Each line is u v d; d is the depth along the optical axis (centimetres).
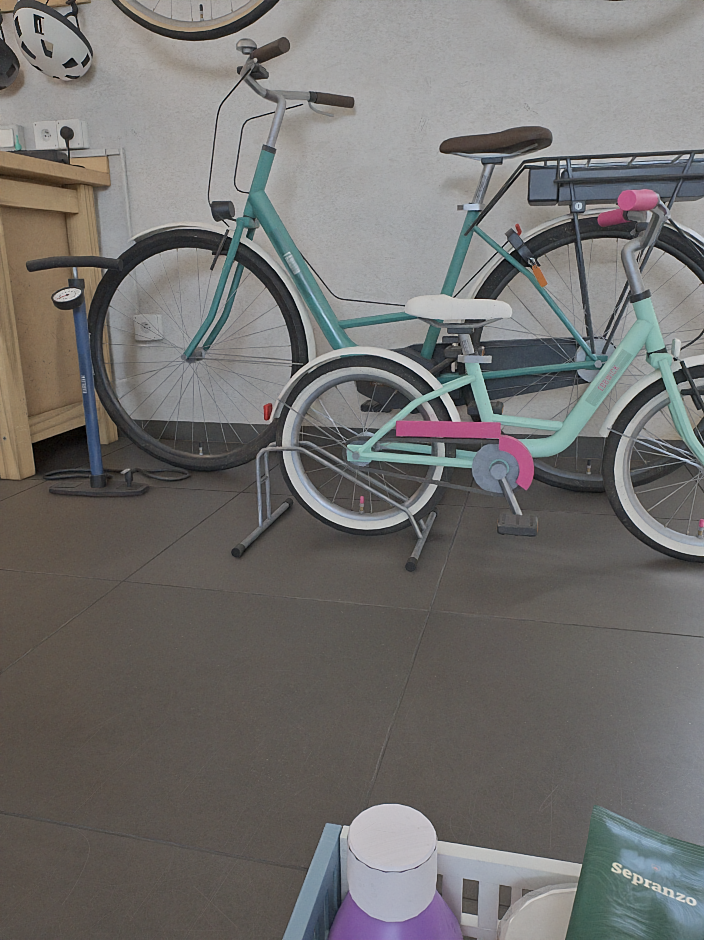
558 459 230.1
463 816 81.6
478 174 217.3
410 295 231.2
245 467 226.5
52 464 233.6
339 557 155.1
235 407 255.5
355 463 158.1
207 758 92.0
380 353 153.1
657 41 198.0
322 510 165.7
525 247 179.1
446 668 111.7
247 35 223.1
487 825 80.3
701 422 185.1
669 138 203.1
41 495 201.3
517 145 174.8
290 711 101.4
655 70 199.8
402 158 221.3
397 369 153.7
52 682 109.5
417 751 92.7
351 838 38.8
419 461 153.5
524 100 209.4
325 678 109.5
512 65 207.9
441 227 223.7
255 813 82.6
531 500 190.5
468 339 149.7
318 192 229.9
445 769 89.3
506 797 84.4
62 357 243.6
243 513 183.9
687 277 210.9
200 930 68.0
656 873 40.8
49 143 242.1
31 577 147.3
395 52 214.3
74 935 67.7
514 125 211.7
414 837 38.8
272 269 201.6
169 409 261.9
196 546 162.5
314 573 147.1
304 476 165.9
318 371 158.0
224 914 69.7
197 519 180.0
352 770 89.4
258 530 166.9
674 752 91.7
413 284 230.1
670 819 80.7
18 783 88.0
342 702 103.4
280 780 87.8
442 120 216.0
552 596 135.3
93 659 115.8
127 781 88.0
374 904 37.7
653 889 39.8
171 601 135.7
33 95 244.3
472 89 211.9
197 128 234.0
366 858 37.5
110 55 234.7
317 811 82.7
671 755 91.2
